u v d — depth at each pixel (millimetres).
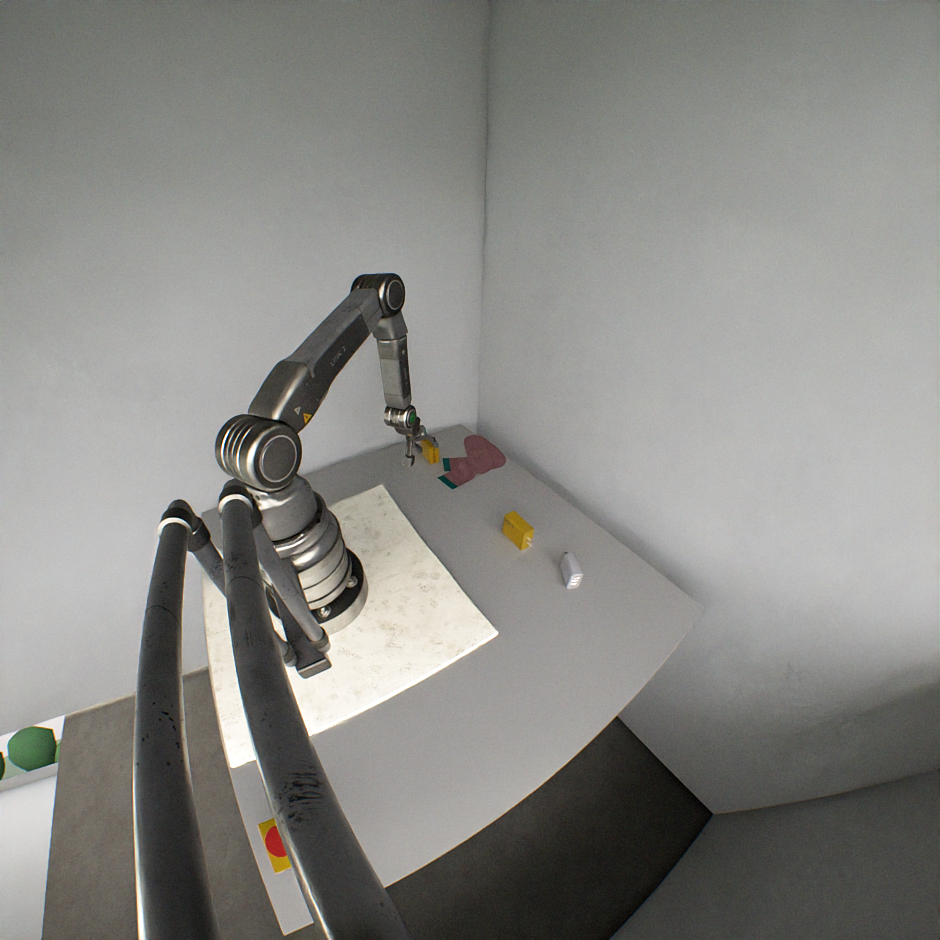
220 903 450
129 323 522
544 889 594
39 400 443
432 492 908
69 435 525
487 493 909
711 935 277
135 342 551
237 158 473
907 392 247
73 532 611
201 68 312
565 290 754
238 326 689
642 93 372
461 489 920
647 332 617
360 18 382
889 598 304
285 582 262
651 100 369
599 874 613
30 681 610
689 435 612
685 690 765
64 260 363
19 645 558
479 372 1195
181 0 206
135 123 309
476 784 368
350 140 574
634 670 506
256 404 407
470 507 862
